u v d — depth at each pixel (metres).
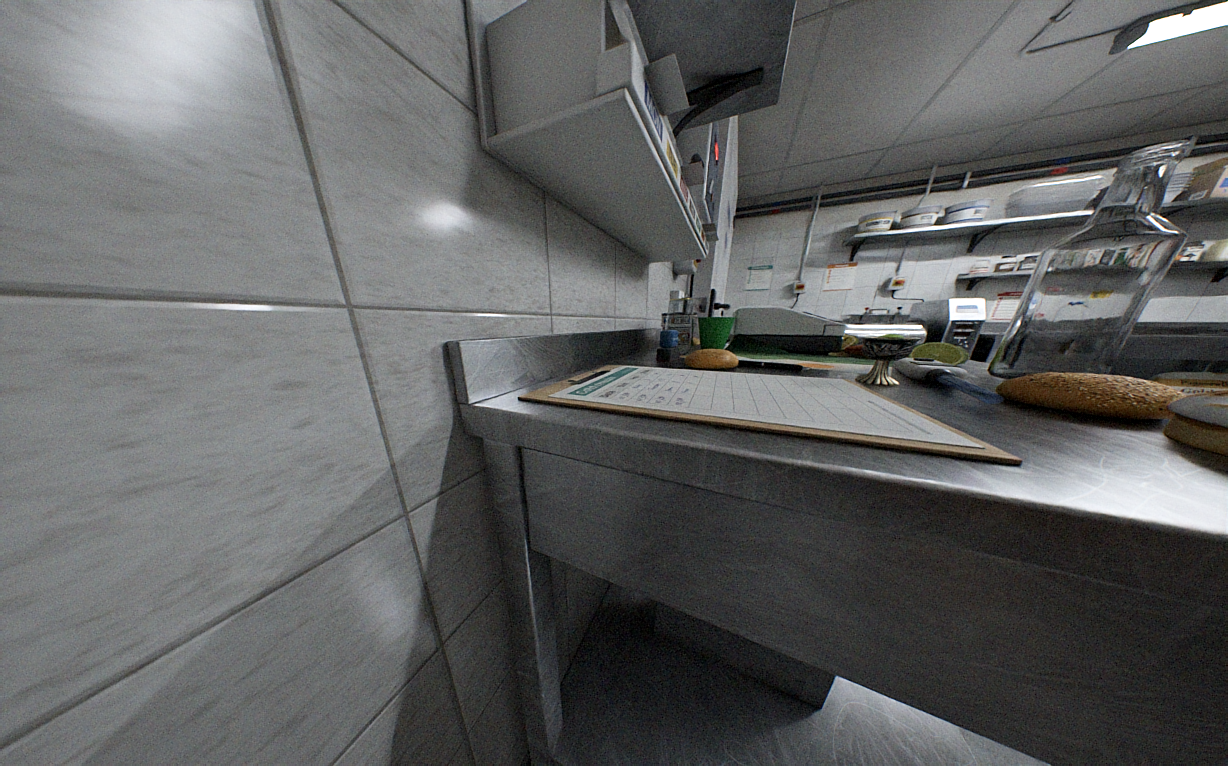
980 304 1.787
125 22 0.097
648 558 0.204
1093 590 0.110
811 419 0.182
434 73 0.187
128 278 0.103
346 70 0.148
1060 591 0.115
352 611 0.186
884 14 1.047
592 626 0.530
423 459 0.216
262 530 0.143
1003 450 0.147
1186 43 1.155
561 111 0.191
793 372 0.380
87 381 0.099
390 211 0.175
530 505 0.244
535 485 0.233
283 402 0.144
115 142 0.098
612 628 0.527
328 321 0.155
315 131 0.141
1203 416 0.146
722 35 0.418
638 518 0.197
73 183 0.093
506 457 0.230
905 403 0.233
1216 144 1.619
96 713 0.109
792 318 0.594
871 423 0.175
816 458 0.138
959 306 1.823
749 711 0.414
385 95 0.165
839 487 0.131
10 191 0.085
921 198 2.148
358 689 0.196
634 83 0.172
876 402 0.221
